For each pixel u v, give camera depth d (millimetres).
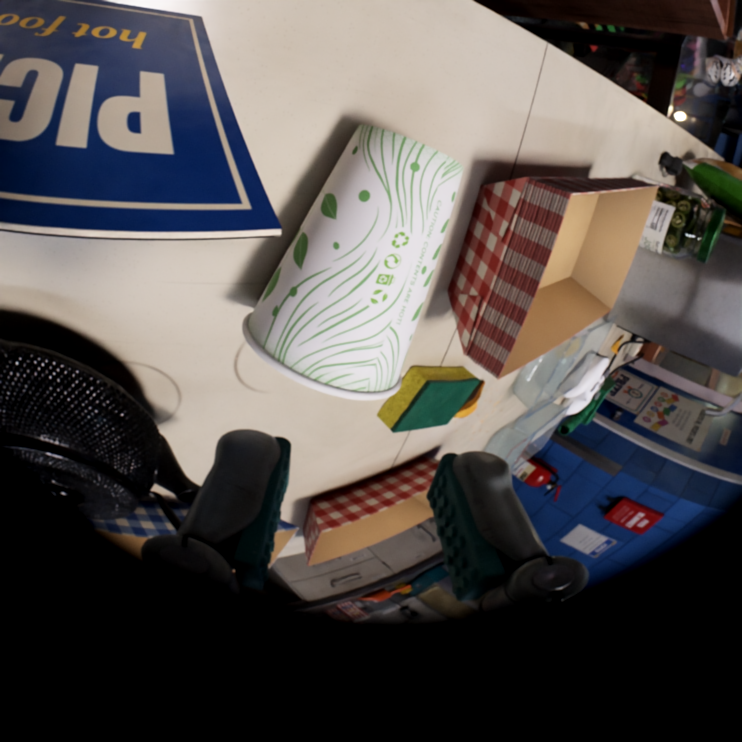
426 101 233
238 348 186
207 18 155
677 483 934
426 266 165
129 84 92
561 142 335
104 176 63
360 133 183
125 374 146
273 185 186
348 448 256
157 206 64
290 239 196
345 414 245
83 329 133
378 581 866
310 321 143
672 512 786
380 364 145
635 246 321
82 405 94
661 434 1372
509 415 439
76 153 64
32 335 114
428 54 228
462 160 261
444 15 230
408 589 894
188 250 164
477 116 262
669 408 1613
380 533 269
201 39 133
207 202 71
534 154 312
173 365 163
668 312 467
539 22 1673
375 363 143
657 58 676
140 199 63
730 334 379
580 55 1411
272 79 177
